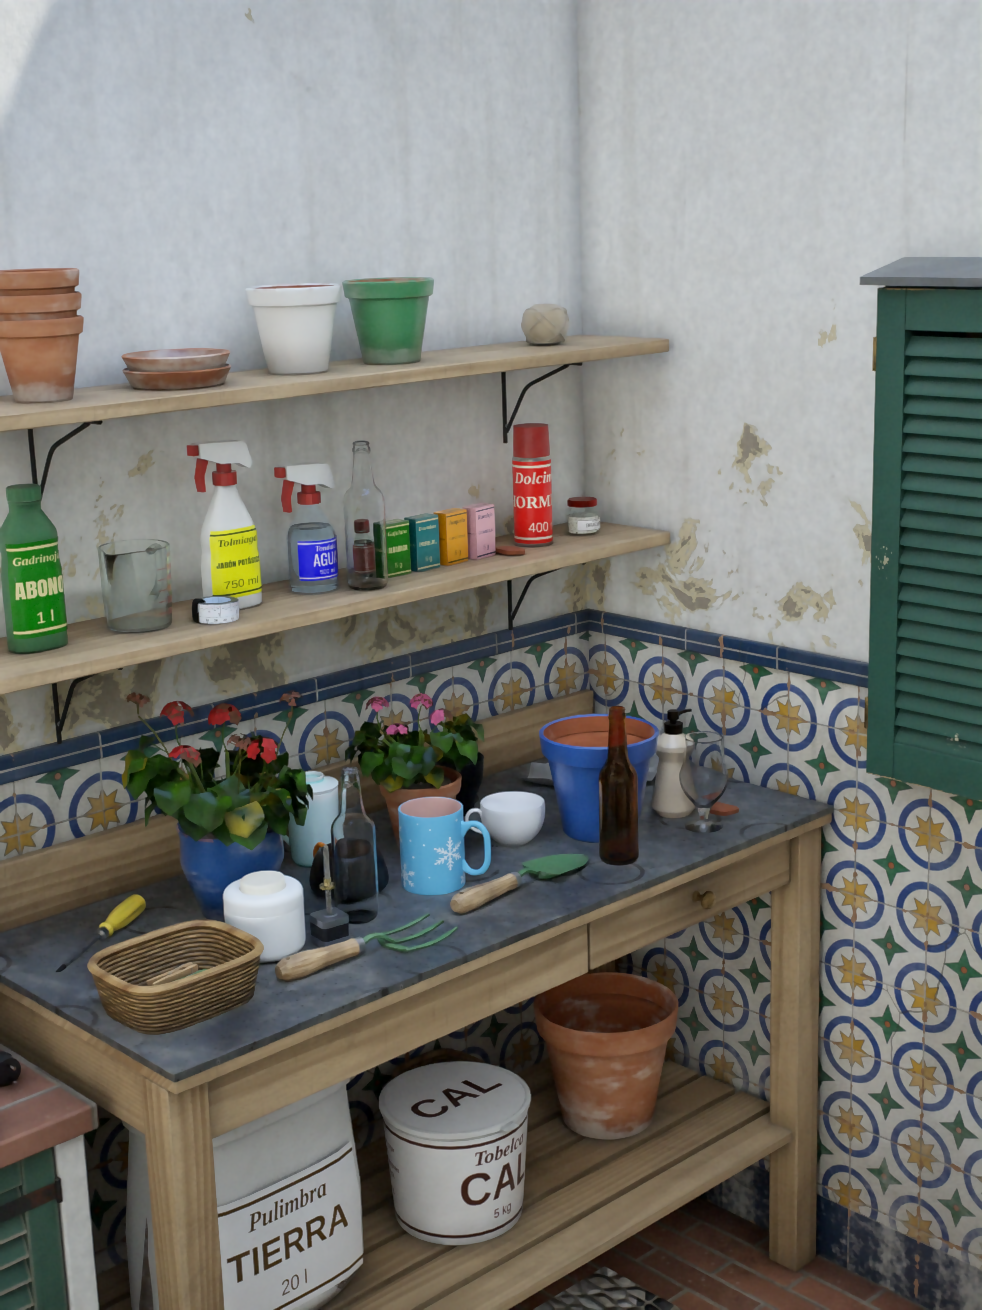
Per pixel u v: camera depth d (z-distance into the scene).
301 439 2.838
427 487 3.034
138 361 2.463
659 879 2.711
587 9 3.075
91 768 2.661
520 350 2.920
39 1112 2.262
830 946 3.073
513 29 3.002
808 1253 3.198
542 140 3.086
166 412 2.404
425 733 2.876
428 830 2.636
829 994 3.095
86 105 2.496
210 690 2.796
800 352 2.888
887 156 2.705
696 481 3.098
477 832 2.854
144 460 2.649
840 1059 3.105
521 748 3.245
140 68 2.543
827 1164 3.174
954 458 2.623
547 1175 3.005
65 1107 2.272
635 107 3.039
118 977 2.346
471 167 2.988
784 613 3.013
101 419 2.337
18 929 2.588
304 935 2.474
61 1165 2.288
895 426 2.670
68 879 2.638
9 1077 2.329
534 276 3.125
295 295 2.574
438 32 2.895
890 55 2.669
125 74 2.529
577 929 2.662
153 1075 2.184
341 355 2.865
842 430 2.857
